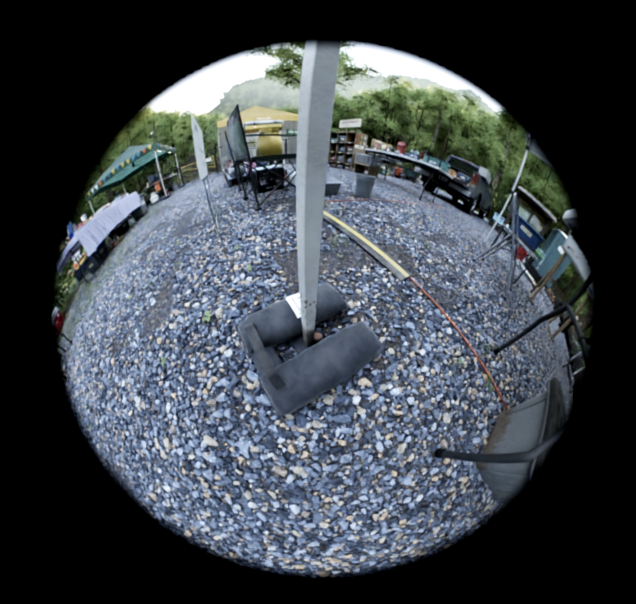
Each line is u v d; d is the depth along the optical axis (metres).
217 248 0.763
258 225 0.934
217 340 0.466
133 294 0.529
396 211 1.339
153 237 0.947
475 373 0.442
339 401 0.394
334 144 3.254
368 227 0.997
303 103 0.058
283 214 1.042
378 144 3.308
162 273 0.635
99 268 0.699
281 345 0.477
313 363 0.365
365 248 0.812
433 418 0.359
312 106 0.059
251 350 0.403
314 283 0.260
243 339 0.423
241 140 0.576
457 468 0.225
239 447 0.286
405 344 0.510
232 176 1.815
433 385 0.425
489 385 0.395
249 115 2.168
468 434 0.300
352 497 0.221
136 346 0.376
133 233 1.150
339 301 0.511
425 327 0.553
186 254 0.738
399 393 0.403
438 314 0.596
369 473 0.269
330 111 0.067
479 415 0.334
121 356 0.321
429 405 0.379
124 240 1.092
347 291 0.626
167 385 0.334
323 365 0.365
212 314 0.506
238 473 0.237
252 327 0.357
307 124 0.075
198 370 0.396
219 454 0.258
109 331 0.355
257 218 1.003
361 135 2.417
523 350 0.499
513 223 0.494
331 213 1.075
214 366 0.414
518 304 0.767
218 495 0.168
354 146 2.671
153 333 0.432
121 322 0.414
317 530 0.137
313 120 0.072
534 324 0.264
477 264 0.998
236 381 0.391
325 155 0.108
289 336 0.443
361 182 1.339
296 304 0.460
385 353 0.483
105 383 0.208
